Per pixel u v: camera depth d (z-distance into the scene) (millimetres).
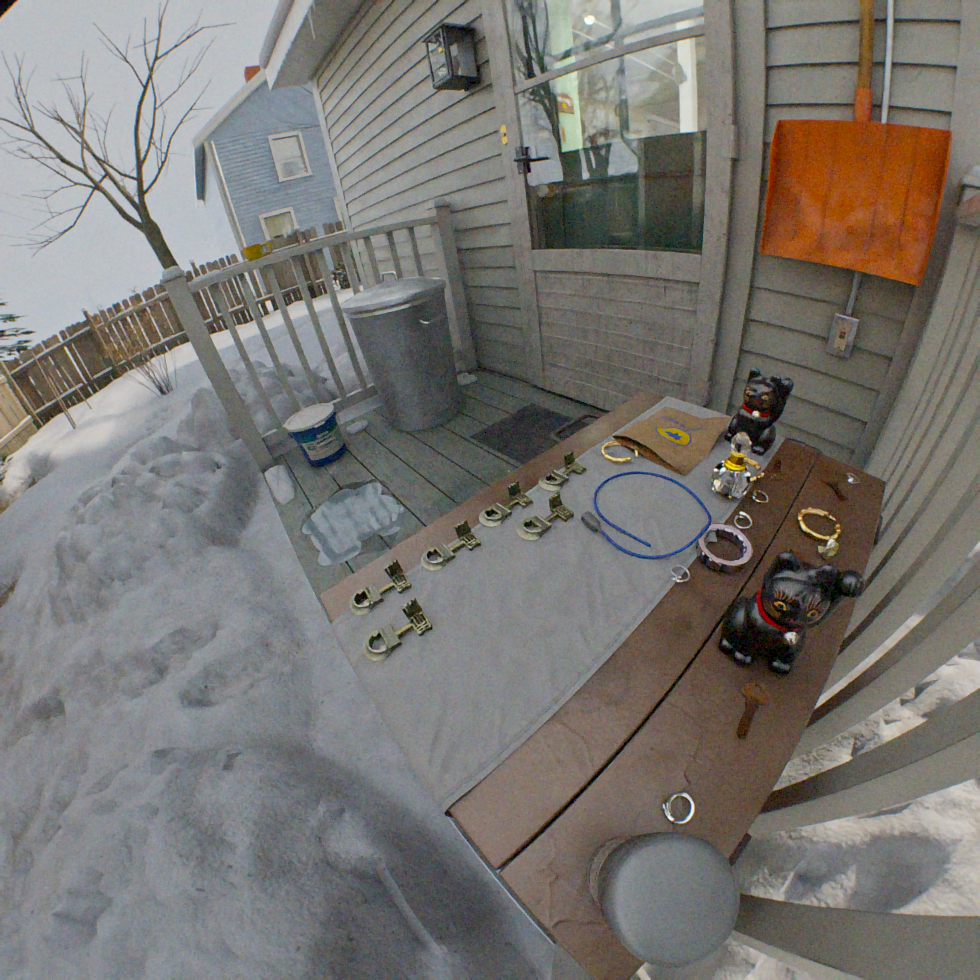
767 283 912
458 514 480
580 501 468
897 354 720
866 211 571
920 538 347
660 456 497
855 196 574
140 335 2671
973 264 366
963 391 311
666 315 1195
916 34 274
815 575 217
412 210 1979
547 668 309
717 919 78
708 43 567
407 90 1403
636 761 241
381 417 1957
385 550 1176
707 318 1078
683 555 381
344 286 7630
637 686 285
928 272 562
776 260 859
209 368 1339
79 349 4852
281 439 1725
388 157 1834
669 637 314
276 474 1584
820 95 510
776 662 265
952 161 387
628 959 142
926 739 134
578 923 164
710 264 971
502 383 2080
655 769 234
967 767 104
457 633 346
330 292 1566
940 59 273
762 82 570
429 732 274
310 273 7341
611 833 205
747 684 265
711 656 293
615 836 203
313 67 1710
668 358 1284
